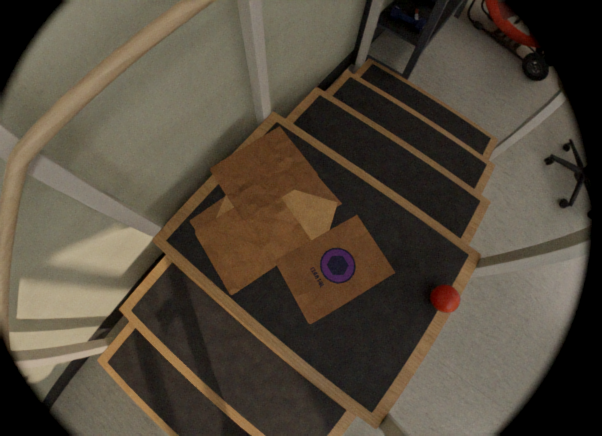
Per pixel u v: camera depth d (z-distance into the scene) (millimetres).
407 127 1177
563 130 1457
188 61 638
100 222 727
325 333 717
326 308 736
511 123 1460
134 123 624
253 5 546
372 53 1615
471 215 931
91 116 517
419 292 746
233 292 750
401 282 755
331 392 673
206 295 897
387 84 1393
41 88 396
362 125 1047
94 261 800
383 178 978
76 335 941
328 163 871
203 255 785
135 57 379
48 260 634
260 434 768
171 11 386
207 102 797
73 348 812
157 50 548
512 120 1467
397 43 1646
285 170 862
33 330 710
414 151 1013
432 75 1563
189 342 851
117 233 819
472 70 1583
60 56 390
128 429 1013
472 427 994
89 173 599
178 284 908
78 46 407
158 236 805
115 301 1053
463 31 1702
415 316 726
